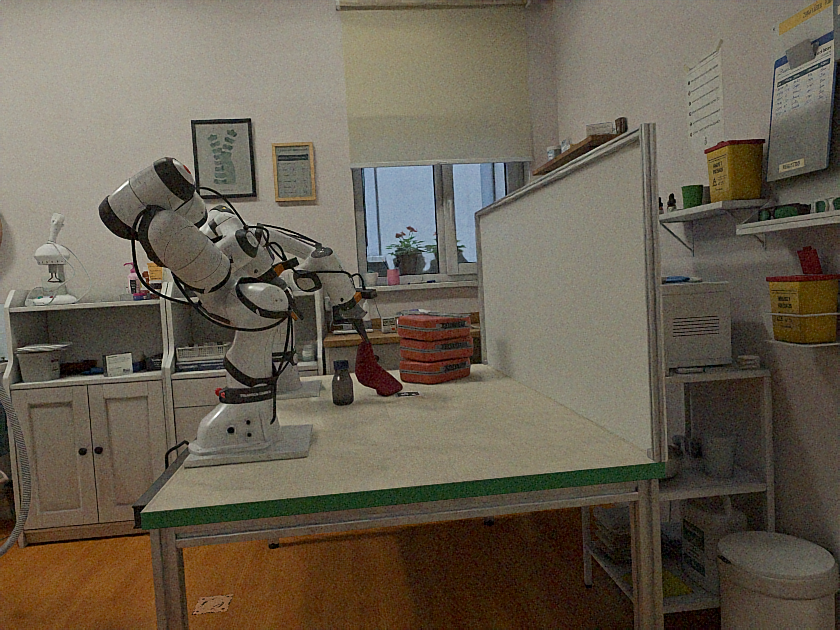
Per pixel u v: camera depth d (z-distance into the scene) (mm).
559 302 1818
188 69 3219
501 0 3312
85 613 2221
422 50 3322
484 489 1219
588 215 1569
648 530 1287
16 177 3160
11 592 2414
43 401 2822
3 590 2434
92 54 3169
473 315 3412
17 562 2688
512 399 1975
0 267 3173
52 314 3187
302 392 2222
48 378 2875
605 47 2757
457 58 3343
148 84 3203
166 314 2919
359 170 3446
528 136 3398
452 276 3527
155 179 1358
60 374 3088
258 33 3246
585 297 1622
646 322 1263
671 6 2191
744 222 1687
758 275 1811
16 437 2263
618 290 1427
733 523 1790
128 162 3211
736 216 1897
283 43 3261
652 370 1252
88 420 2846
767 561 1502
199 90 3230
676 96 2195
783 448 1749
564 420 1659
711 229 2032
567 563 2393
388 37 3302
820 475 1613
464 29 3340
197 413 2860
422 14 3316
